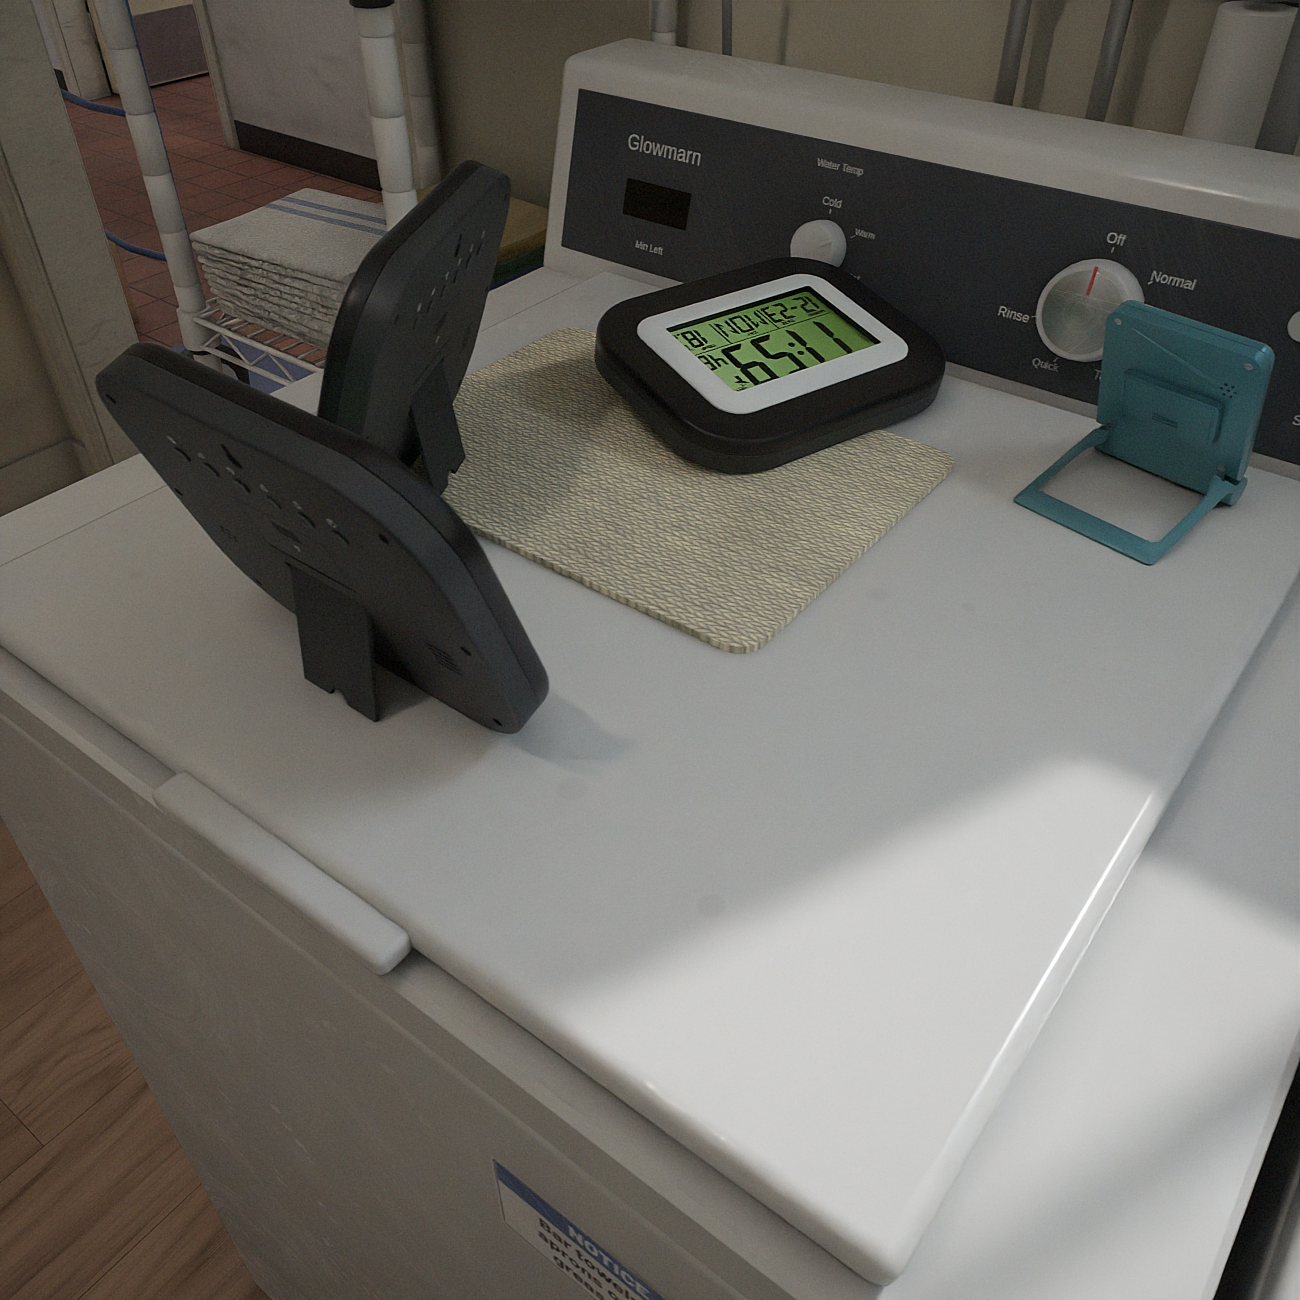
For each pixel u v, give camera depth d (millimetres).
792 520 612
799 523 609
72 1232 1244
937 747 486
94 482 688
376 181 3787
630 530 605
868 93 787
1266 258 641
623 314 701
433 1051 433
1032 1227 355
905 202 750
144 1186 1281
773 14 967
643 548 592
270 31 3734
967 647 537
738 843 446
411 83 1212
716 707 506
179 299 1097
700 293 726
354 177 3844
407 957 430
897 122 742
